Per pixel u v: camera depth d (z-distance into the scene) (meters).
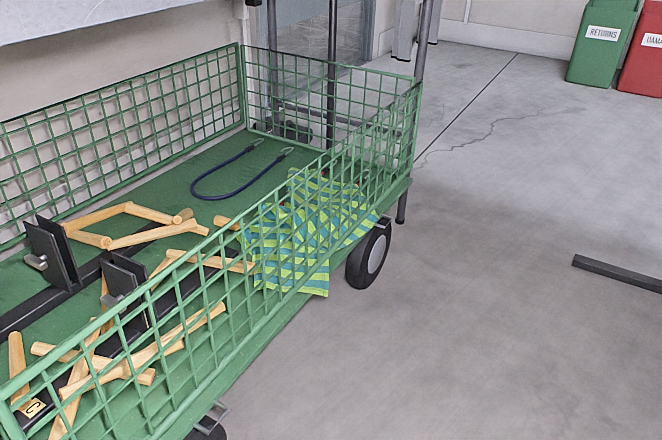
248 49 1.668
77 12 0.296
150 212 0.870
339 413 0.837
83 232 0.827
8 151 1.069
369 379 0.896
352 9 2.277
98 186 1.295
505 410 0.851
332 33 1.058
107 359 0.615
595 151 1.723
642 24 2.091
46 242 0.683
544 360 0.944
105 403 0.452
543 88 2.264
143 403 0.502
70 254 0.708
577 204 1.424
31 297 0.721
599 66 2.248
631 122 1.954
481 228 1.308
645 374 0.924
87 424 0.578
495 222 1.334
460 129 1.847
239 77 1.190
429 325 1.012
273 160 1.144
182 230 0.856
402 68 2.454
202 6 1.430
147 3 0.337
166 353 0.633
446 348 0.962
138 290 0.445
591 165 1.632
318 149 1.173
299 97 2.063
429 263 1.179
